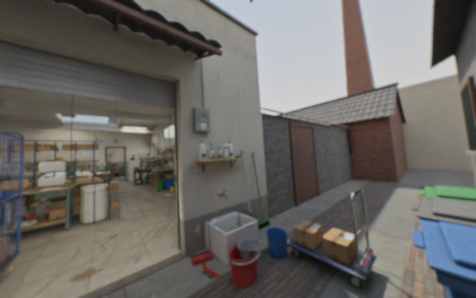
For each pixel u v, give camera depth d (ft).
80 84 5.456
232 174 8.378
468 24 8.027
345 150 20.183
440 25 8.291
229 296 4.588
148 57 6.272
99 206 10.811
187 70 7.289
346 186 17.179
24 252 7.450
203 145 6.853
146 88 6.710
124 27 5.842
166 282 5.222
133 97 6.428
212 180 7.583
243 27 9.962
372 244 6.701
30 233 9.480
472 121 8.898
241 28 9.886
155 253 6.846
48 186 10.712
